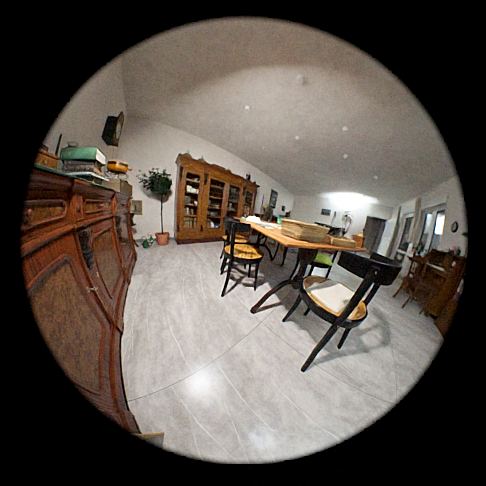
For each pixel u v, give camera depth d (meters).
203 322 0.670
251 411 0.202
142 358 0.316
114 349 0.237
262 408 0.215
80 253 0.218
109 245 0.521
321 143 1.540
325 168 2.390
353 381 0.234
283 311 0.867
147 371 0.267
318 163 2.274
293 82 0.585
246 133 1.769
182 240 2.132
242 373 0.386
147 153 1.434
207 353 0.468
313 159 2.175
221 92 0.854
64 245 0.136
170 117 1.232
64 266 0.129
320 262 1.025
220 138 2.001
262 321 0.752
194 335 0.560
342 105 0.634
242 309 0.853
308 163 2.429
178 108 1.062
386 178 1.494
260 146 2.170
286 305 0.943
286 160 2.581
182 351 0.441
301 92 0.692
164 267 1.233
